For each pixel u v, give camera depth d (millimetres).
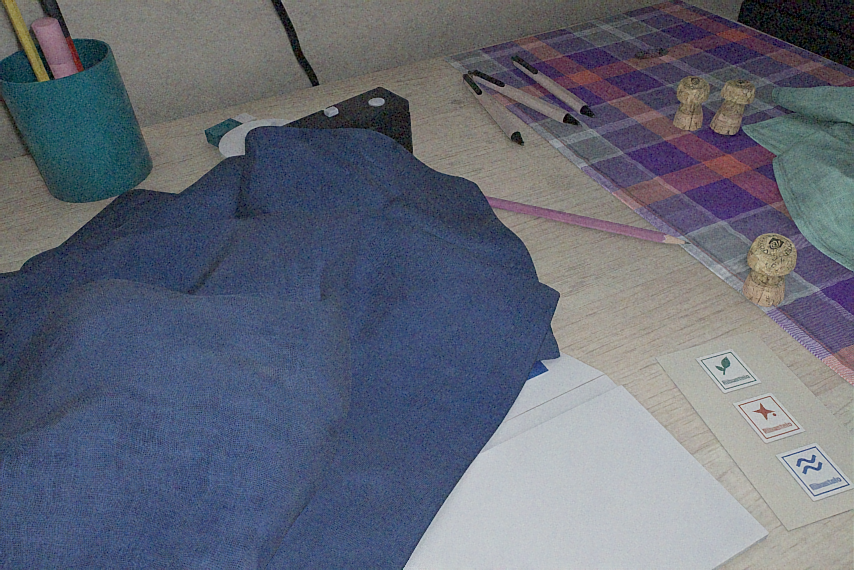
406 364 355
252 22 610
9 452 240
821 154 455
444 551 283
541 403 344
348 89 638
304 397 290
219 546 244
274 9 612
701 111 533
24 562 228
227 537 246
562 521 291
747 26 699
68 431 245
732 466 311
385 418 339
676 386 348
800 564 275
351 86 643
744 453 315
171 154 562
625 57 654
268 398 279
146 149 538
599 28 713
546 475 308
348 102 471
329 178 416
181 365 274
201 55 609
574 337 378
